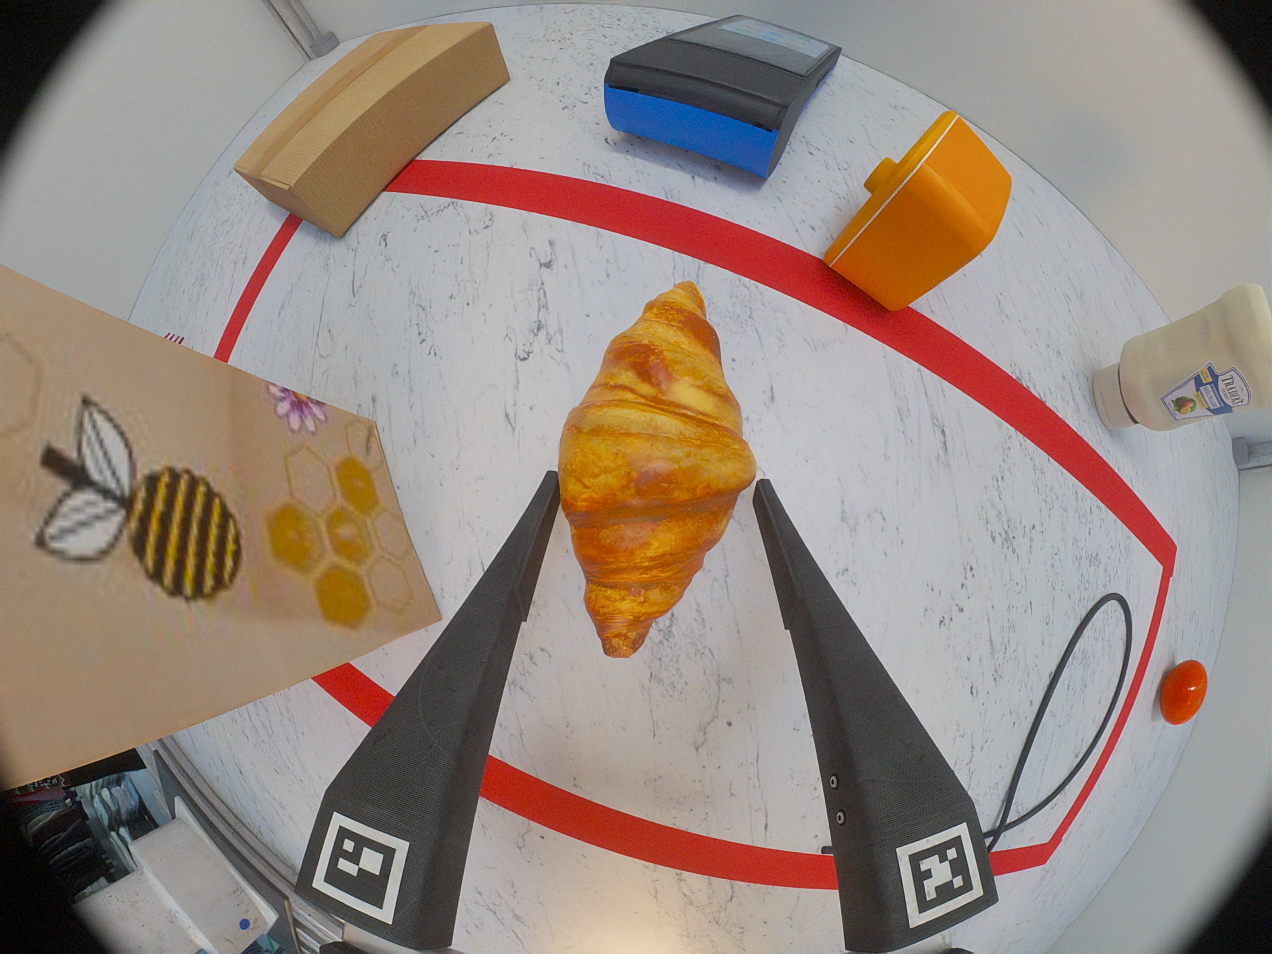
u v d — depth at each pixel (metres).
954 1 0.087
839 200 0.167
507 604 0.088
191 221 0.196
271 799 0.138
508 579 0.093
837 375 0.157
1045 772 0.129
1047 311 0.159
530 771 0.143
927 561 0.148
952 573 0.147
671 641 0.148
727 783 0.141
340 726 0.146
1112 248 0.166
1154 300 0.161
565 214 0.168
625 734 0.145
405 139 0.160
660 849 0.137
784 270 0.163
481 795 0.142
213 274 0.180
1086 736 0.129
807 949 0.122
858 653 0.076
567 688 0.147
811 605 0.089
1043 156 0.156
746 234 0.165
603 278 0.164
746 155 0.144
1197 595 0.129
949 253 0.103
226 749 0.142
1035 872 0.113
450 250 0.168
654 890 0.134
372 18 0.195
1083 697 0.134
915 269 0.119
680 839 0.138
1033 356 0.157
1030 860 0.117
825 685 0.072
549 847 0.138
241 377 0.081
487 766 0.143
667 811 0.140
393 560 0.135
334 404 0.162
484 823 0.140
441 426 0.159
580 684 0.147
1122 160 0.095
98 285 0.124
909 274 0.124
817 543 0.151
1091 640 0.138
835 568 0.150
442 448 0.158
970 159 0.086
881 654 0.145
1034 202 0.169
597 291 0.163
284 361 0.166
